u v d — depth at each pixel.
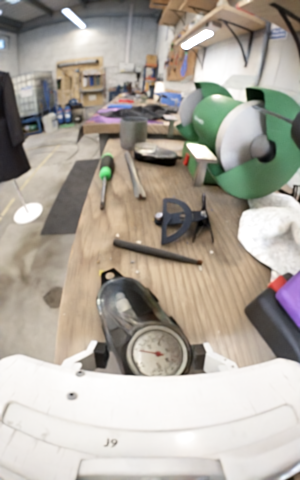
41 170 2.067
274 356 0.147
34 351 0.706
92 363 0.111
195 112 0.355
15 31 1.792
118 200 0.309
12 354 0.652
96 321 0.164
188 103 0.410
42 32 2.224
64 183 1.847
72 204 1.594
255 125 0.215
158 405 0.063
